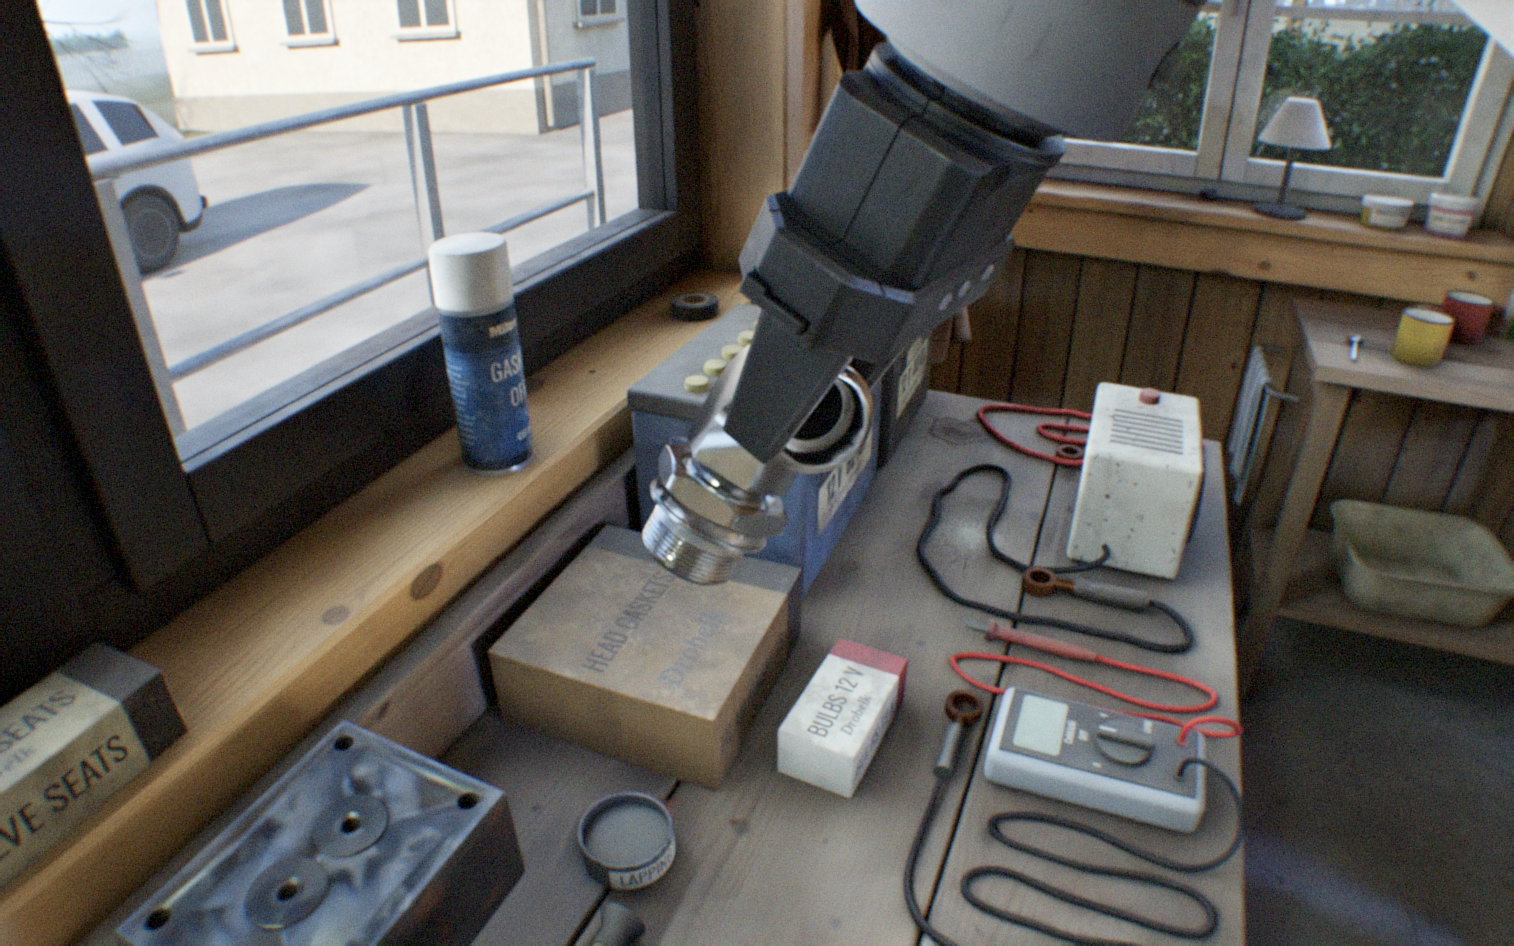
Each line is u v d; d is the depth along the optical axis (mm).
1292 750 1703
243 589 638
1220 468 1037
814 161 251
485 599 699
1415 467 1942
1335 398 1496
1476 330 1516
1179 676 723
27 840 419
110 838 449
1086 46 206
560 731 684
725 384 355
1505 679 1840
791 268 247
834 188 249
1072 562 882
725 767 653
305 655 575
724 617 707
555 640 685
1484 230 1670
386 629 639
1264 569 1718
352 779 486
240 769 528
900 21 221
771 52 1121
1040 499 988
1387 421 1927
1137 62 213
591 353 1024
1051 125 220
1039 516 958
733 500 351
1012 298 2201
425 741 651
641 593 736
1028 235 1984
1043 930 529
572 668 657
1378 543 1843
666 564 364
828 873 580
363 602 626
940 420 1163
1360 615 1677
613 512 862
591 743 675
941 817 617
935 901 558
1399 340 1469
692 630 694
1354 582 1688
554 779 656
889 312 246
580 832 582
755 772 661
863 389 312
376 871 432
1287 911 1390
